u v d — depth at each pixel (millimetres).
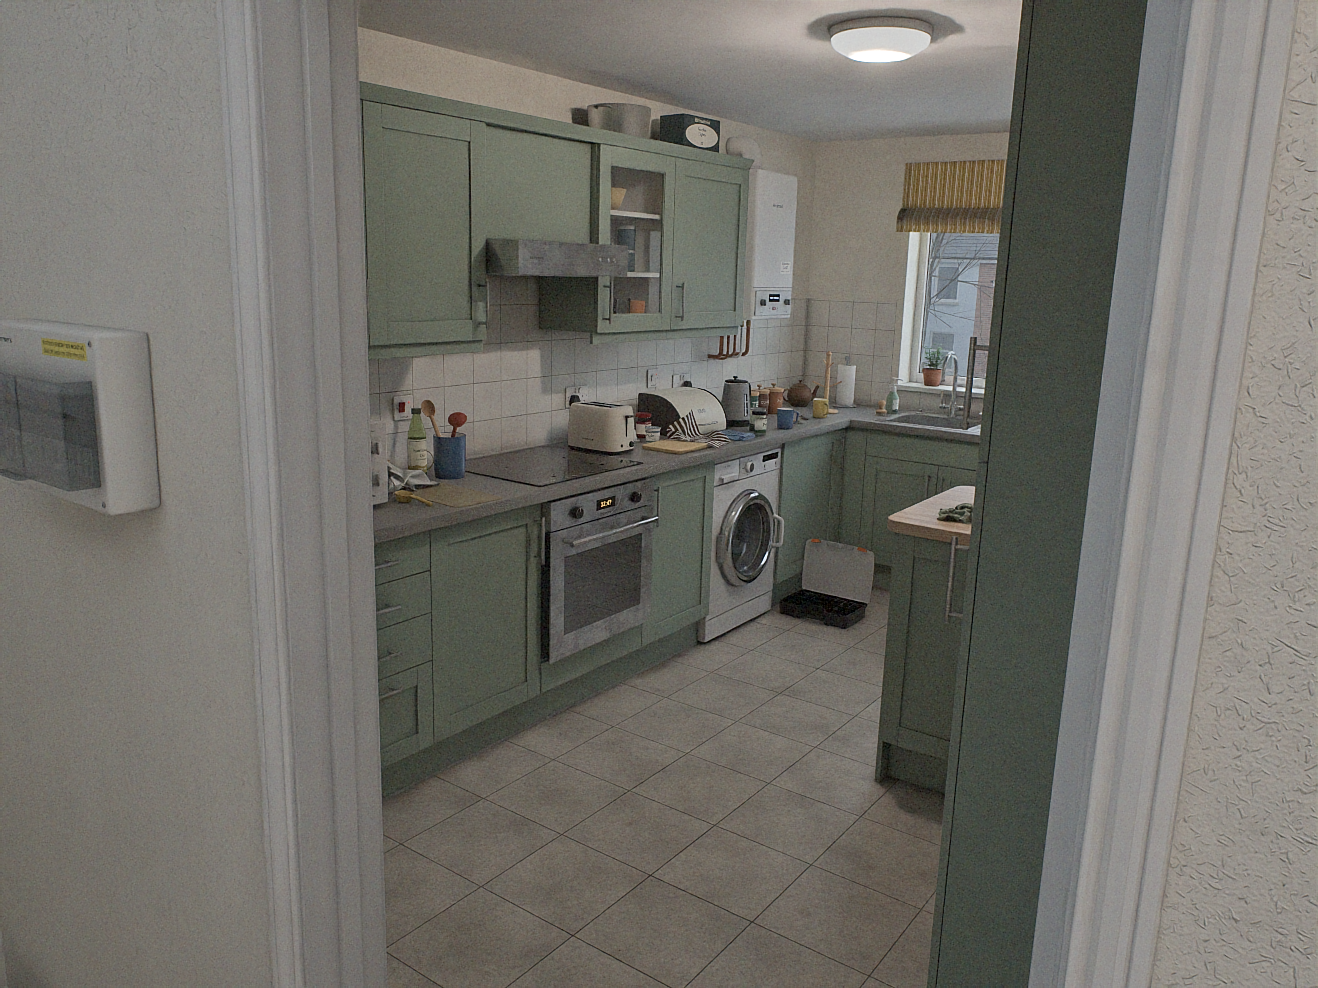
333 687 1235
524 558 3443
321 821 1265
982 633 1780
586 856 2890
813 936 2572
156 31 1160
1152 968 646
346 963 1317
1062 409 1642
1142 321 599
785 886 2777
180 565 1315
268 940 1328
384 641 2982
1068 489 1655
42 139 1359
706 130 4520
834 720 3816
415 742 3144
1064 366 1630
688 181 4332
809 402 5925
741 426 4913
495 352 3971
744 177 4669
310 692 1222
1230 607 594
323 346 1152
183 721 1374
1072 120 1567
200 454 1244
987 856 1839
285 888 1263
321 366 1153
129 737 1480
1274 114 533
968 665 1804
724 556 4493
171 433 1277
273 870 1265
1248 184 544
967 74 3744
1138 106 692
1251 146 541
